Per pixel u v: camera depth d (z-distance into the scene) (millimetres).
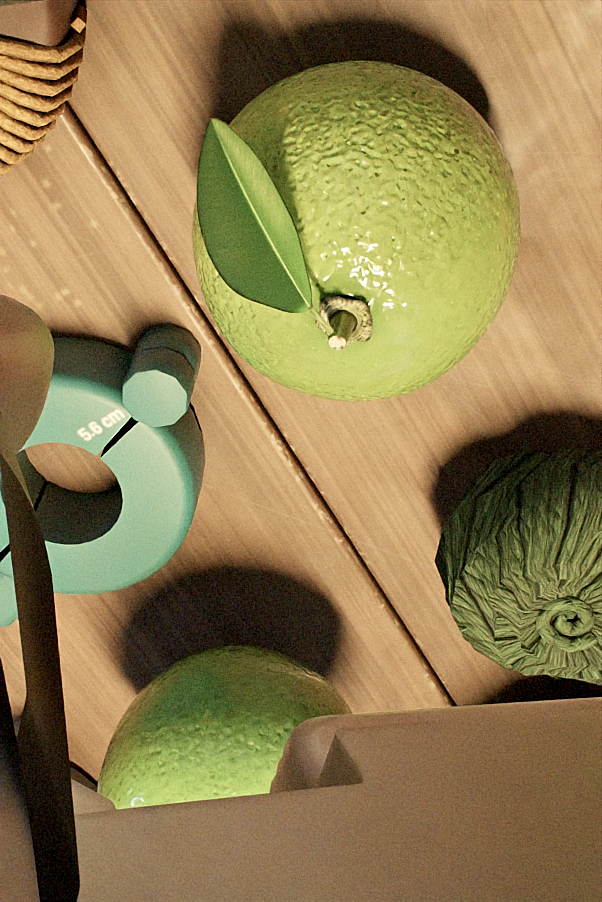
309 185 244
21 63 269
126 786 309
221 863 57
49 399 308
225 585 355
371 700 369
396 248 243
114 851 56
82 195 305
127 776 310
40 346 174
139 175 302
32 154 302
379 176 243
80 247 312
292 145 248
